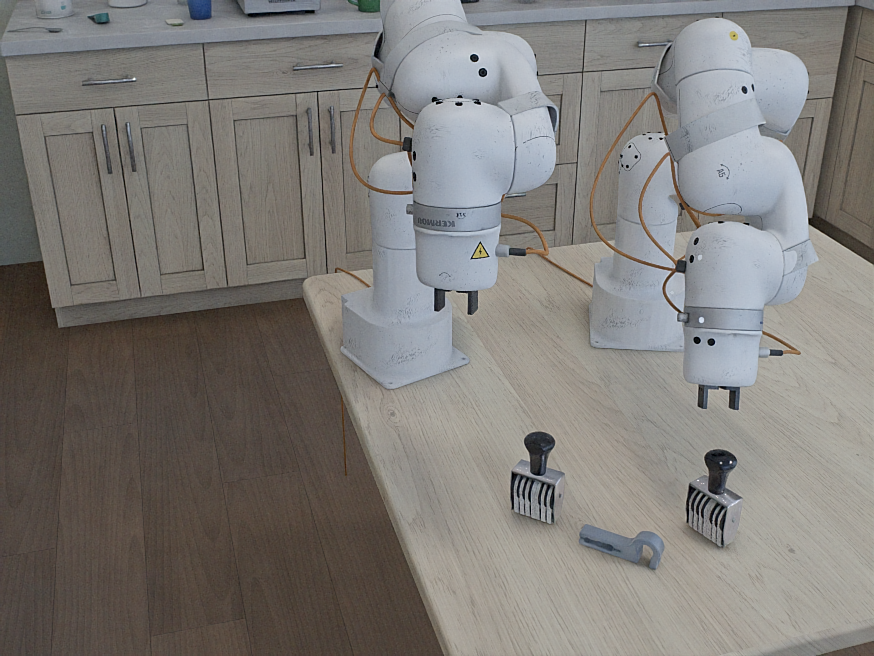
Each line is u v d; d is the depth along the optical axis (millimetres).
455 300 1536
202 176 2884
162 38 2664
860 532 1057
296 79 2836
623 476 1145
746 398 1290
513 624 942
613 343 1407
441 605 964
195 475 2390
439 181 859
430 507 1095
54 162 2758
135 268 2948
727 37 1027
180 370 2820
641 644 920
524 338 1430
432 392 1303
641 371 1350
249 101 2827
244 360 2869
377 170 1243
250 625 1962
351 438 2528
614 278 1407
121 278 2950
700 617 949
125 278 2953
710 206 1026
